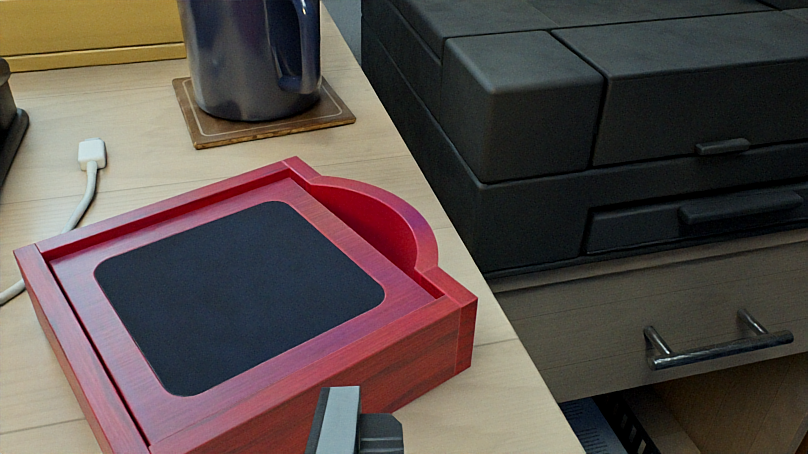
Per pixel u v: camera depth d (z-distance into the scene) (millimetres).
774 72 468
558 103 438
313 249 261
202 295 239
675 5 619
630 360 635
